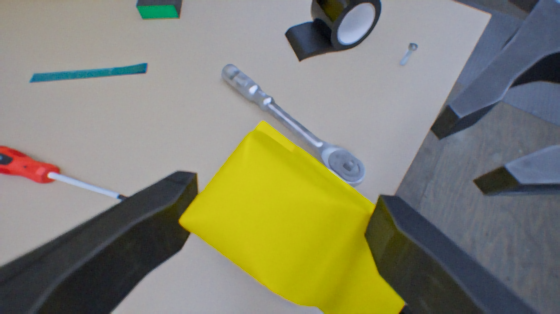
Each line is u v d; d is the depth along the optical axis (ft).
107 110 1.023
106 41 1.265
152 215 0.233
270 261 0.240
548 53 0.335
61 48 1.222
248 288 0.698
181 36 1.313
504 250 3.254
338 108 1.080
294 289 0.281
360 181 0.820
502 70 0.342
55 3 1.434
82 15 1.380
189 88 1.109
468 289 0.191
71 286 0.173
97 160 0.896
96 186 0.814
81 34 1.288
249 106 1.066
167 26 1.356
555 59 0.350
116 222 0.217
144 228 0.230
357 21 1.277
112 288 0.212
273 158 0.255
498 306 0.180
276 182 0.238
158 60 1.202
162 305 0.668
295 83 1.154
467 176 3.835
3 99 1.032
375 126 1.034
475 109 0.330
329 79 1.178
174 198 0.256
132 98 1.064
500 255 3.218
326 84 1.159
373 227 0.311
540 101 4.784
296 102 1.089
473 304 0.184
